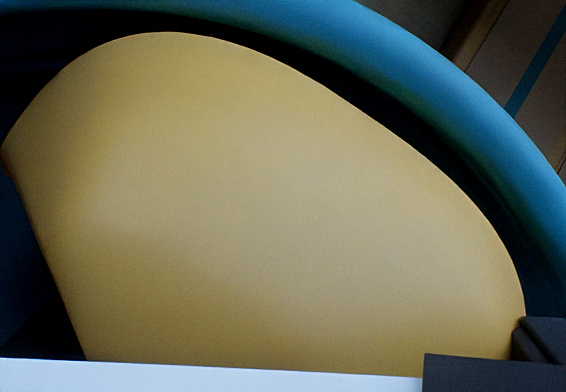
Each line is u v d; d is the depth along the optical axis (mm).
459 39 569
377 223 121
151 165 108
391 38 165
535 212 175
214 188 110
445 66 169
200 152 112
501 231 198
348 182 122
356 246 117
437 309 121
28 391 59
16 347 111
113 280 102
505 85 574
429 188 134
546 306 195
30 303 317
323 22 162
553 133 591
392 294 117
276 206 113
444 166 196
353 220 118
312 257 112
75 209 103
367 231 119
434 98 167
